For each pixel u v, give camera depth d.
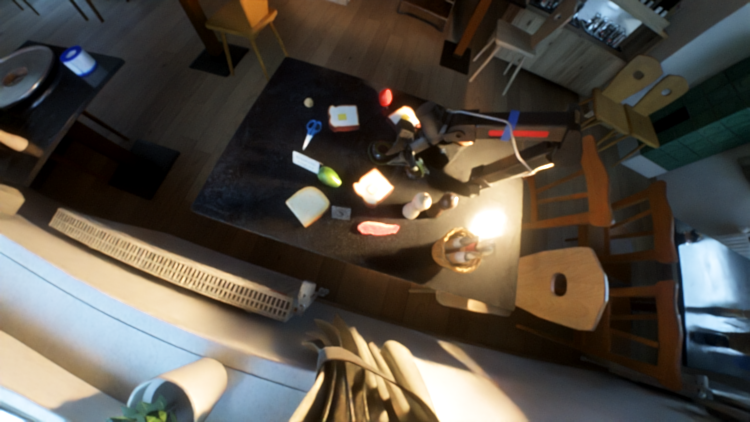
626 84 1.465
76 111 0.687
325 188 0.715
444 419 0.389
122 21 1.792
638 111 1.617
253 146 0.729
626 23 3.412
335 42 1.973
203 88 1.640
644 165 1.904
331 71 0.877
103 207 1.267
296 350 0.519
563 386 0.781
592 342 0.952
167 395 0.265
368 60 1.946
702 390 0.709
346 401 0.213
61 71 0.730
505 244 0.735
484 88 2.034
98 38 1.696
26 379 0.237
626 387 0.921
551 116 0.399
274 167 0.715
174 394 0.267
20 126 0.634
